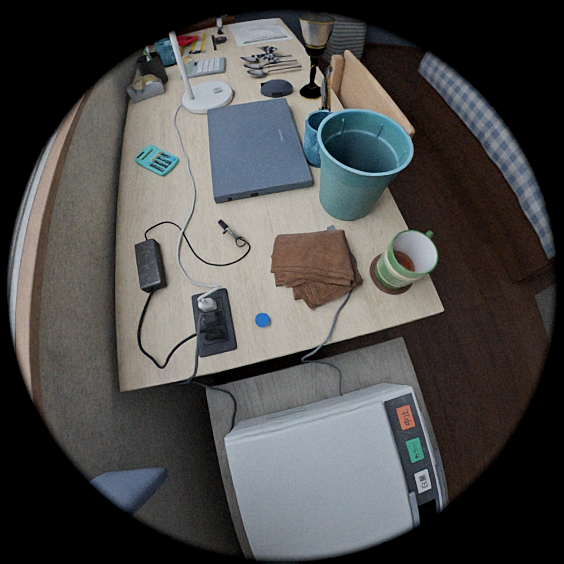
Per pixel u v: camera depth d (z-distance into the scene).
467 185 1.363
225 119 0.586
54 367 0.289
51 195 0.316
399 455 0.352
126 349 0.428
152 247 0.465
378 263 0.441
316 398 0.508
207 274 0.474
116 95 0.610
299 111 0.627
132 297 0.461
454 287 1.206
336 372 0.524
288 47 0.758
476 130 1.099
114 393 0.404
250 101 0.646
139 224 0.516
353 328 0.436
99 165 0.500
